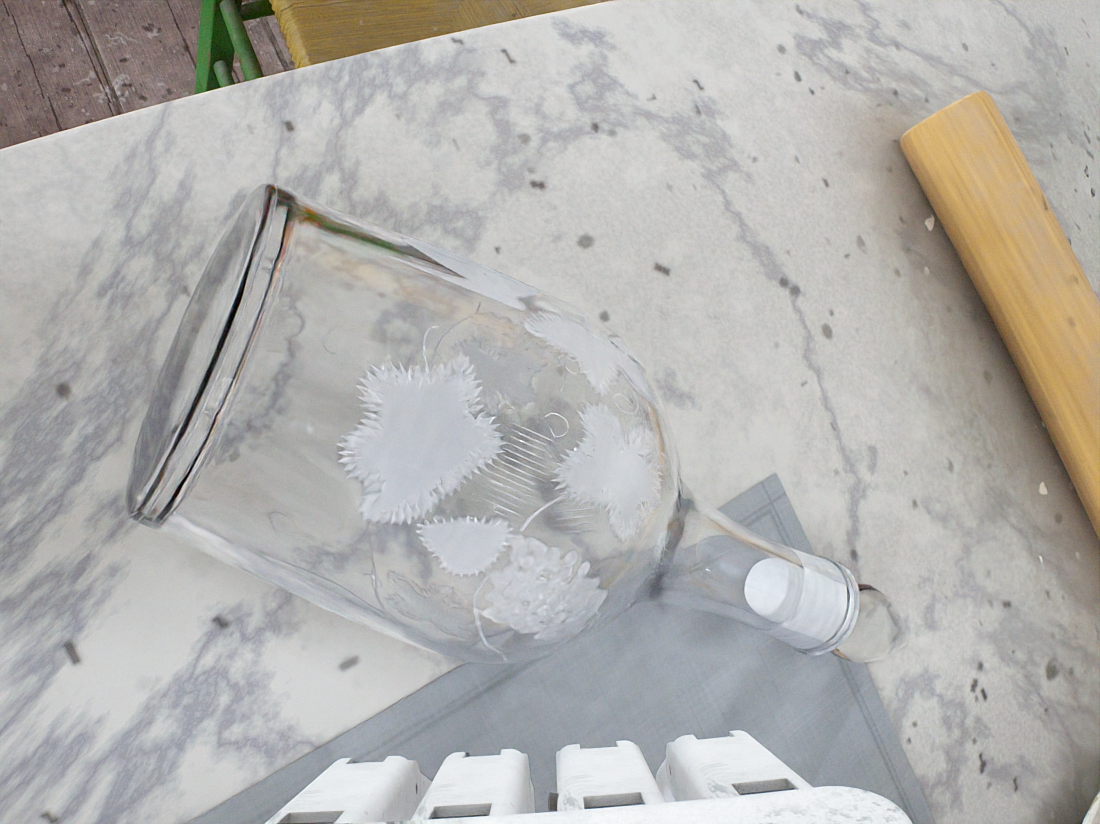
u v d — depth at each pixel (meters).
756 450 0.335
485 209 0.307
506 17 0.789
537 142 0.322
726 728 0.305
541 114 0.325
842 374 0.362
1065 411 0.384
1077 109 0.490
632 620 0.298
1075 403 0.379
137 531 0.240
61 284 0.244
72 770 0.220
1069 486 0.413
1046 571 0.394
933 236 0.405
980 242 0.380
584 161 0.329
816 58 0.397
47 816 0.215
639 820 0.087
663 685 0.298
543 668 0.281
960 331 0.400
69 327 0.243
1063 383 0.379
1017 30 0.480
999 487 0.390
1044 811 0.365
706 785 0.115
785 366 0.350
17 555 0.226
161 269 0.257
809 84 0.391
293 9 0.693
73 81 1.035
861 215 0.387
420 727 0.261
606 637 0.293
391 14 0.734
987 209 0.373
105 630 0.231
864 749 0.328
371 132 0.295
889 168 0.402
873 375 0.370
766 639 0.319
